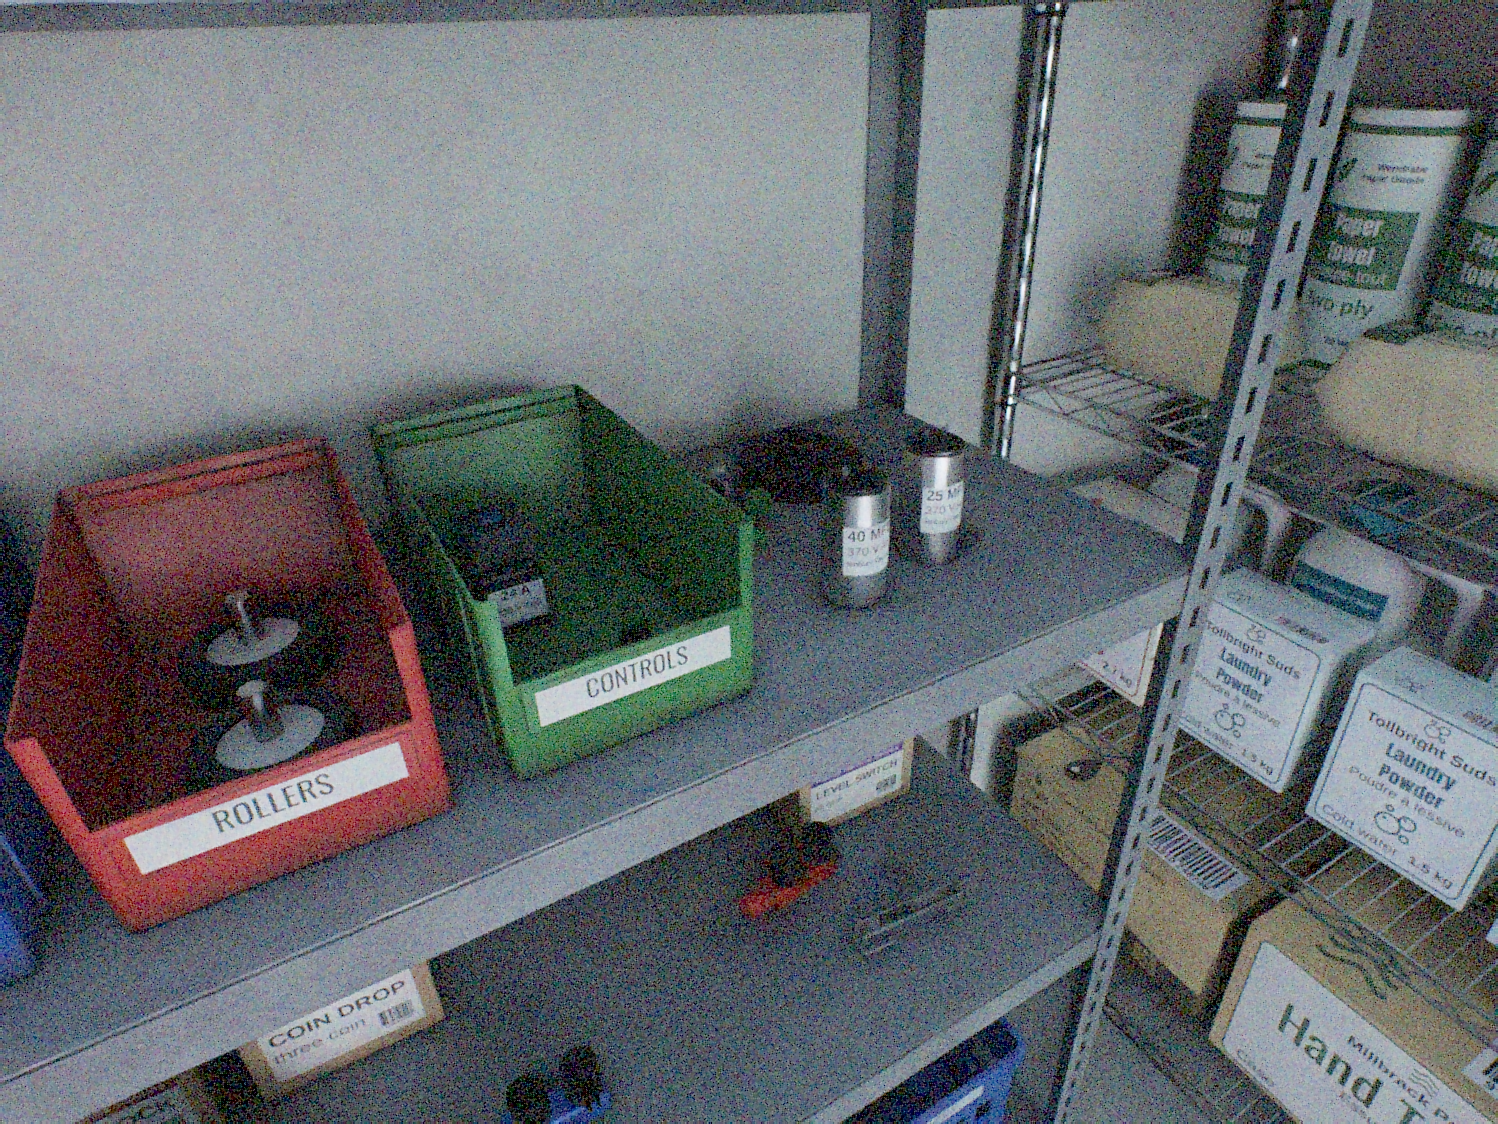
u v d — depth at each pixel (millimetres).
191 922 458
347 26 658
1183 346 987
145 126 624
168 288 670
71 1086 407
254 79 644
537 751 531
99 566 634
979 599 695
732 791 551
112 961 440
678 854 1044
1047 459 1278
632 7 745
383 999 825
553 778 540
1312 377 1042
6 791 460
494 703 513
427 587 659
